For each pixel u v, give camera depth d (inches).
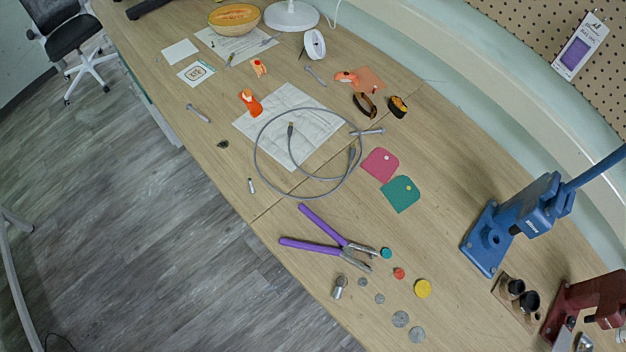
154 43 32.59
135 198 57.53
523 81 21.32
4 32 50.61
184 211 57.04
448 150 26.54
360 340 18.20
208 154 24.79
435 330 18.50
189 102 27.62
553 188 14.37
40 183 56.96
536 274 20.54
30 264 46.68
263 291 50.58
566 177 22.11
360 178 24.46
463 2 21.35
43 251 48.81
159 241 53.51
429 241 22.00
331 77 30.22
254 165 24.51
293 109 27.39
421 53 29.25
